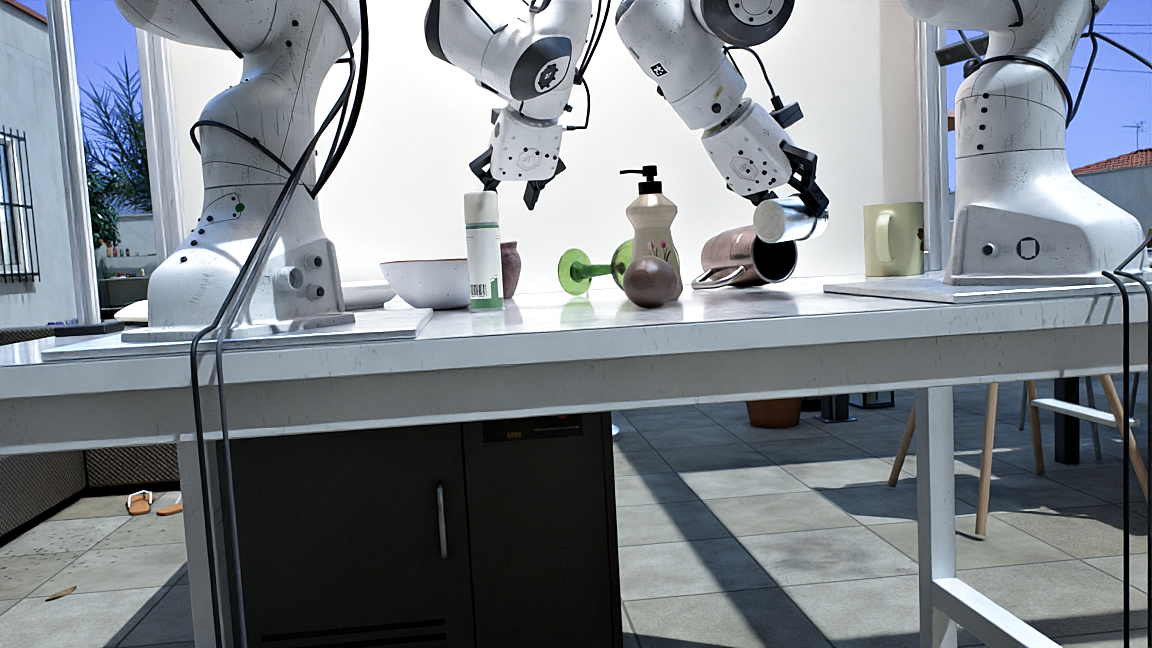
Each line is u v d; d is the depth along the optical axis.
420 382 0.778
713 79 1.051
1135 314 0.836
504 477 1.765
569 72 1.187
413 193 1.532
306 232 0.875
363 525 1.745
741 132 1.079
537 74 1.084
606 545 1.797
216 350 0.715
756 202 1.184
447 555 1.735
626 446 3.891
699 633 1.970
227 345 0.759
